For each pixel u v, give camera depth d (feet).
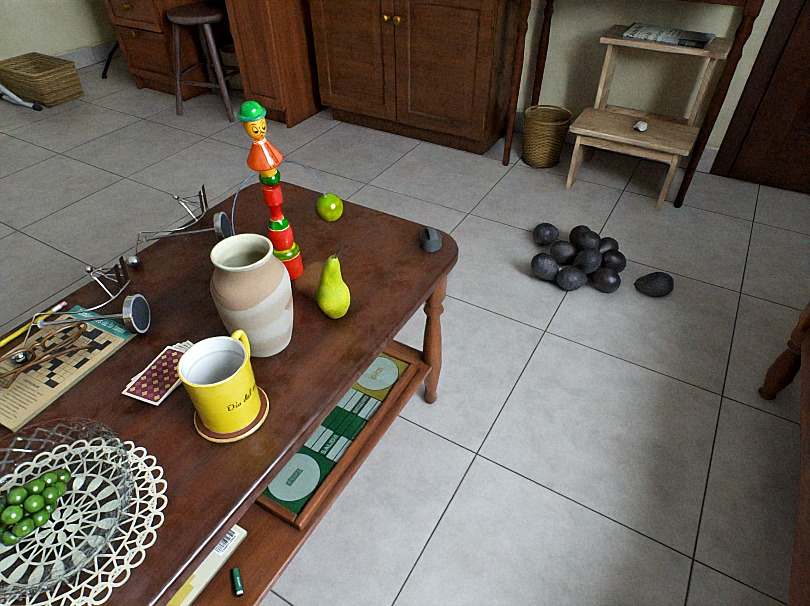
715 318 4.809
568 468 3.681
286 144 7.705
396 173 6.990
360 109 7.776
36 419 2.252
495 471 3.669
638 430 3.909
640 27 6.029
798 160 6.260
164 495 1.981
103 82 9.827
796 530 2.630
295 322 2.689
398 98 7.328
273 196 2.634
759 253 5.549
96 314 2.721
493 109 6.953
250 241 2.342
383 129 7.973
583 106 7.214
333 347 2.552
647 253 5.575
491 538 3.317
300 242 3.228
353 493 3.558
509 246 5.700
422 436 3.892
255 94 8.028
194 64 8.974
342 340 2.588
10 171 7.164
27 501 1.770
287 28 7.401
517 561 3.209
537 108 7.039
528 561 3.208
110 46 10.811
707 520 3.389
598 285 5.007
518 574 3.152
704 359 4.434
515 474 3.650
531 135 6.805
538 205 6.332
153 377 2.401
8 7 9.136
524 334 4.682
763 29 5.755
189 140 7.848
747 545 3.266
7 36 9.262
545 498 3.514
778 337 4.617
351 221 3.400
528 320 4.820
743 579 3.117
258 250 2.371
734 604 3.015
